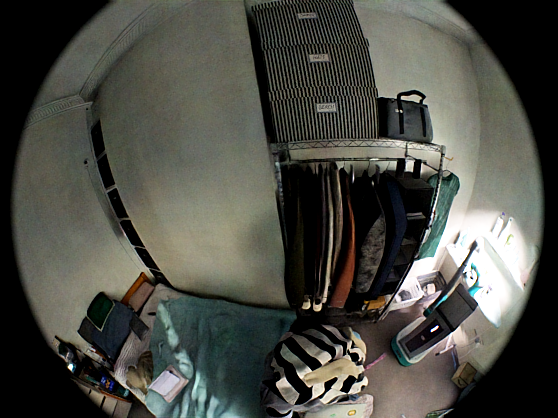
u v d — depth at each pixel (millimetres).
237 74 622
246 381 727
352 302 1333
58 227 577
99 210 1173
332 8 329
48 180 429
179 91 683
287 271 810
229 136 791
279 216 994
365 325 1397
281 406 314
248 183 905
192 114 749
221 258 1261
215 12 404
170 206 1097
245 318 1254
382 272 835
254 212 990
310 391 373
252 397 606
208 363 834
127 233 1508
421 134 569
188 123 778
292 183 903
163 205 1108
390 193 741
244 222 1039
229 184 927
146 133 834
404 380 624
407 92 461
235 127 763
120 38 313
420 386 449
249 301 1545
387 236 769
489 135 474
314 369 458
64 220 668
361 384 397
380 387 681
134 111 755
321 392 365
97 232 1123
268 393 396
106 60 417
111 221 1348
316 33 434
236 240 1128
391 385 646
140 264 1732
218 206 1014
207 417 381
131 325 959
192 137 817
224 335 1106
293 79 573
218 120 754
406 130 587
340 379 419
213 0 343
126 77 608
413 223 900
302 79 567
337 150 1085
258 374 791
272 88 606
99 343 543
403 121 571
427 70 575
